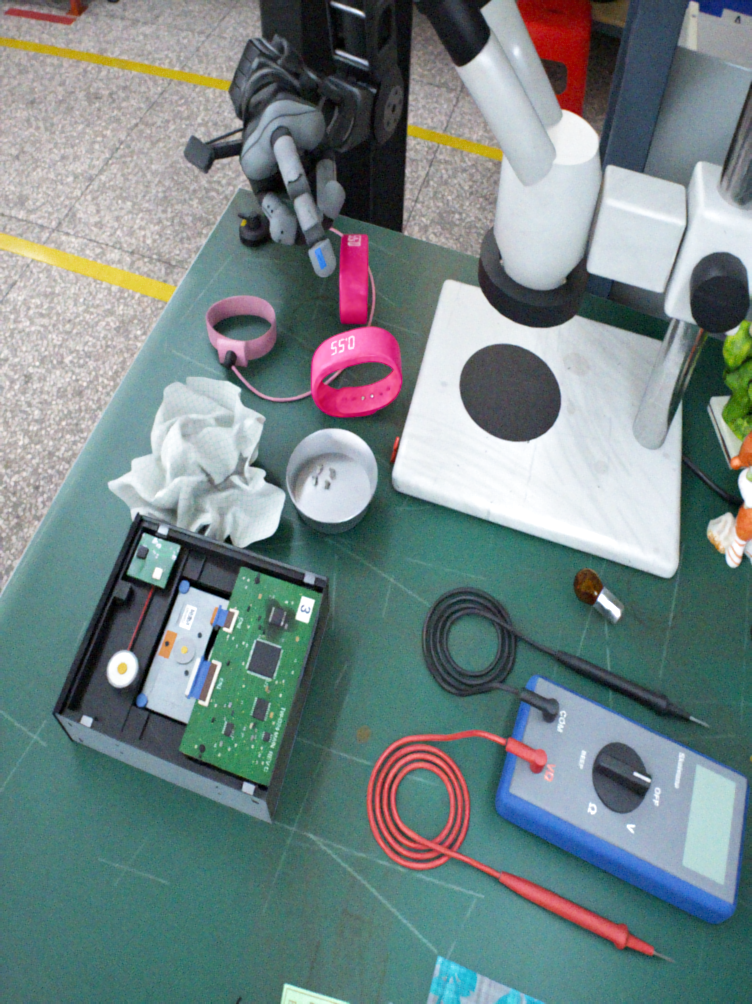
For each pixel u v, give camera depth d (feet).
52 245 6.487
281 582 1.802
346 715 1.764
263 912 1.542
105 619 1.748
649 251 1.651
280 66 2.370
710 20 2.951
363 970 1.486
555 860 1.595
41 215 6.711
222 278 2.523
